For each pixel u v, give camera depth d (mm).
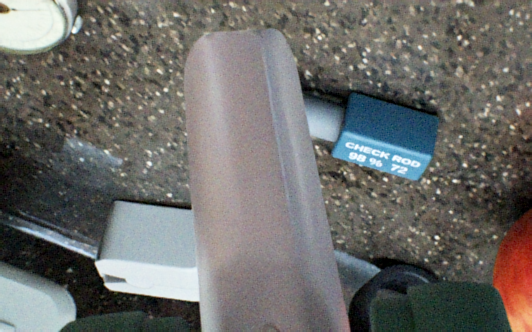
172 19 427
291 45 427
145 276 543
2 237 586
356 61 428
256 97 147
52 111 497
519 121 441
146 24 432
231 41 157
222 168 141
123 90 473
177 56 446
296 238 128
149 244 538
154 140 501
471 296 101
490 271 546
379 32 412
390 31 410
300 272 124
